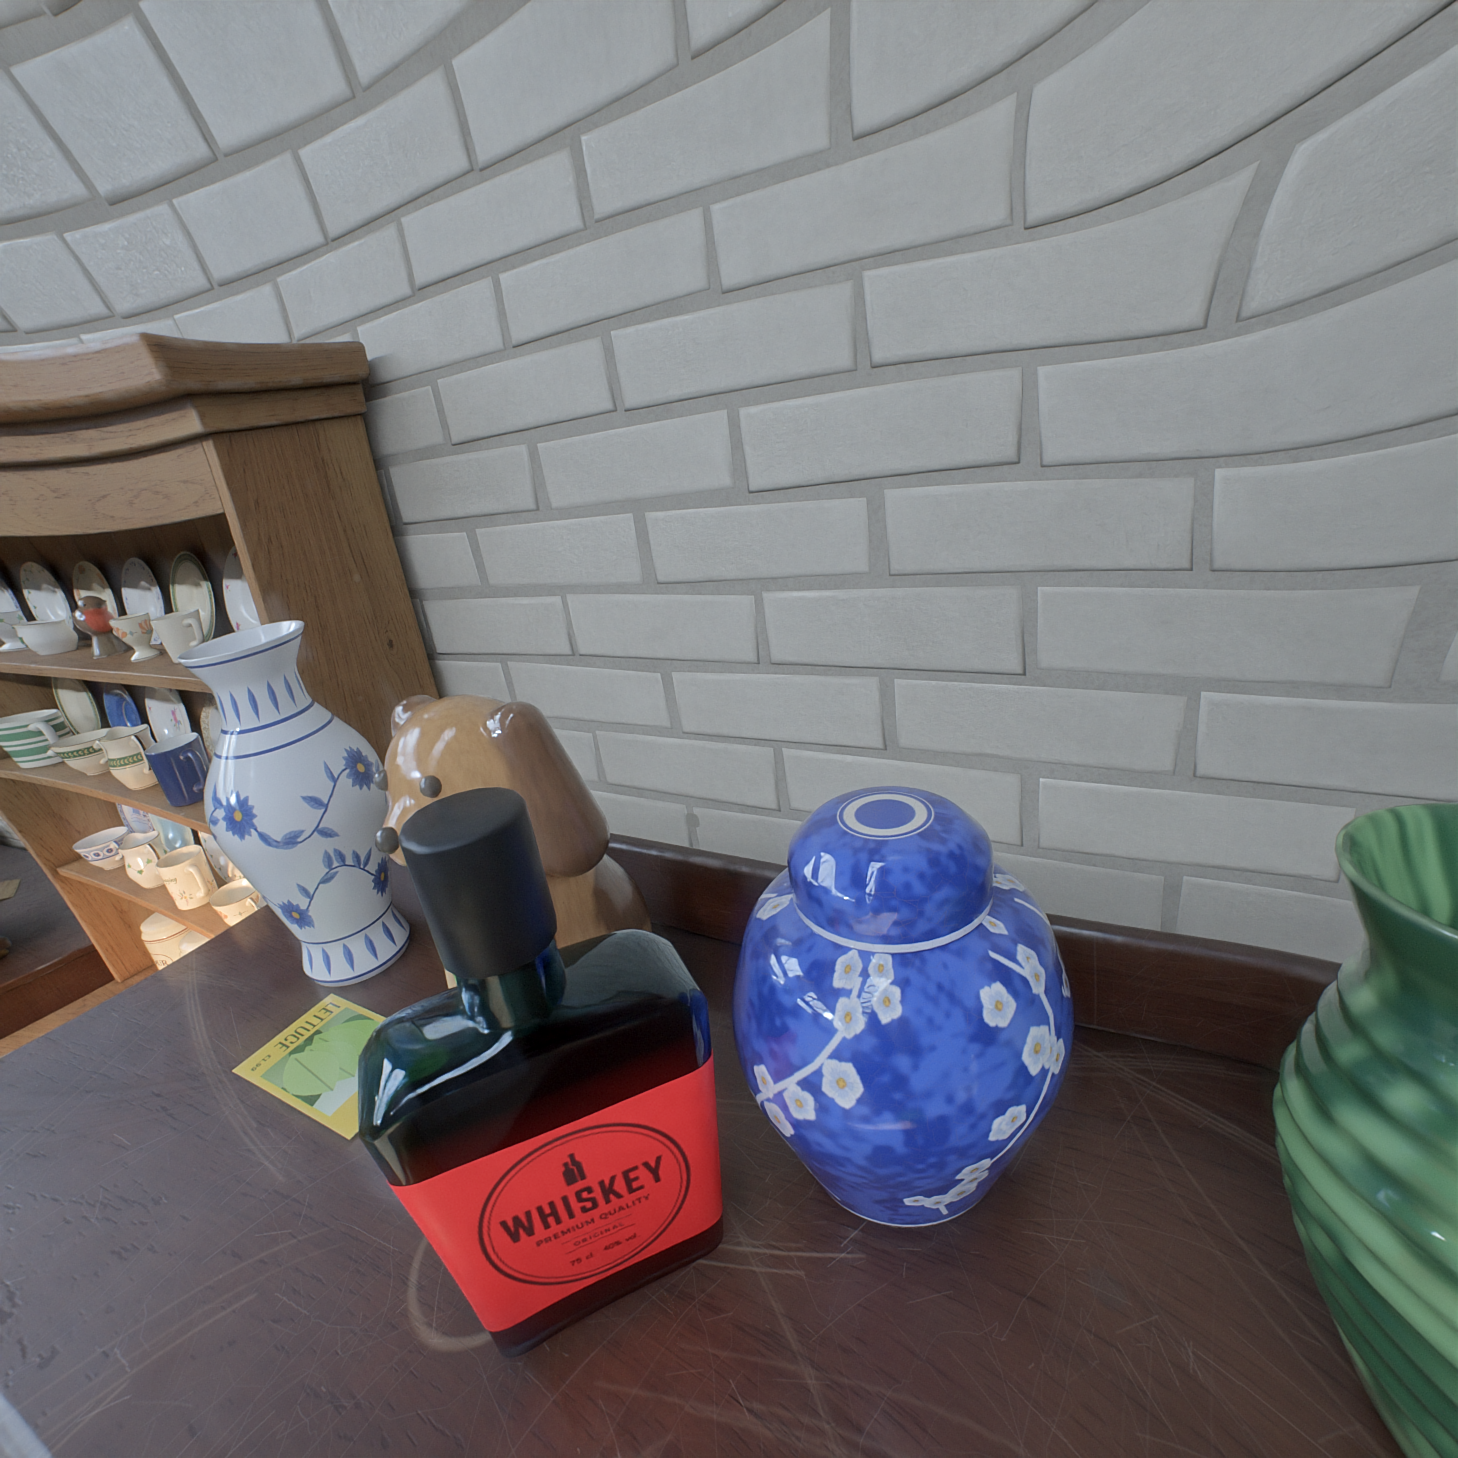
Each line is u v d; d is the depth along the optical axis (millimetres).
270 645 469
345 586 784
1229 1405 273
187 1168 413
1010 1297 292
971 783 621
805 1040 274
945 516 549
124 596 1180
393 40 622
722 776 754
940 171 461
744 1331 294
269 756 479
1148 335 442
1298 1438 271
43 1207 421
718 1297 308
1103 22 414
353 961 544
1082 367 466
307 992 544
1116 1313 287
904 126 463
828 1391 274
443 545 828
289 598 732
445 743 358
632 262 590
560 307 638
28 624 1205
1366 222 395
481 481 761
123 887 1444
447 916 241
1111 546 501
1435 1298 217
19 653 1264
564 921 409
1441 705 446
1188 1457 264
